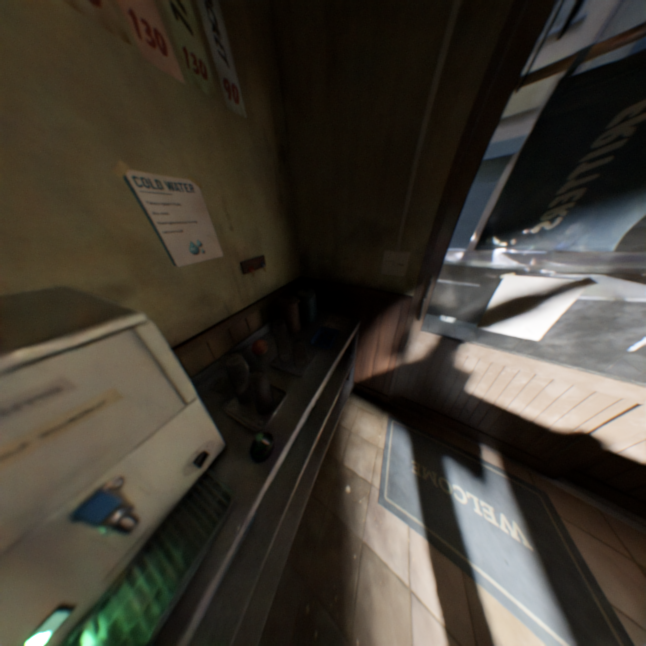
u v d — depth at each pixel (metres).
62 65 0.466
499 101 0.672
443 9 0.650
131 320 0.334
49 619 0.384
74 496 0.351
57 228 0.472
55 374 0.291
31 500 0.317
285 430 0.646
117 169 0.518
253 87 0.787
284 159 0.983
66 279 0.491
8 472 0.294
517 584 0.955
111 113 0.510
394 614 0.879
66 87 0.469
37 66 0.449
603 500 1.197
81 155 0.483
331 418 1.317
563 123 0.762
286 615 0.877
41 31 0.453
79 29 0.481
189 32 0.615
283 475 0.818
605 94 0.717
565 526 1.102
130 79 0.531
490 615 0.902
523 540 1.041
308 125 0.905
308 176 1.003
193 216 0.664
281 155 0.960
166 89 0.581
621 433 0.972
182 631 0.412
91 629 0.416
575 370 0.916
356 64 0.760
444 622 0.879
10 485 0.299
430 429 1.395
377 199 0.905
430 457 1.254
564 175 0.793
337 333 1.071
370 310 1.212
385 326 1.217
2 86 0.427
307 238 1.177
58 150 0.463
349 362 1.345
